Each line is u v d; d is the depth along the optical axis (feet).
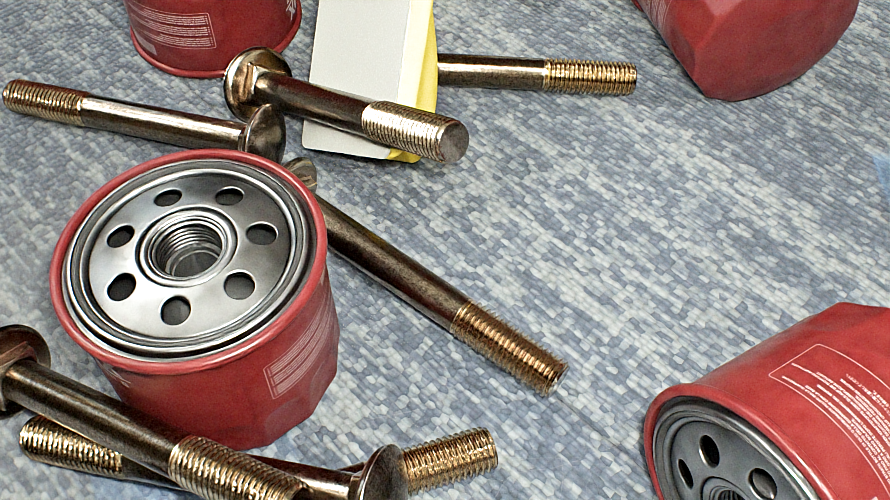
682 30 1.464
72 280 1.021
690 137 1.547
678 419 0.996
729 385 0.932
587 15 1.747
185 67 1.606
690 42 1.450
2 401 1.151
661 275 1.367
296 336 1.044
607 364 1.272
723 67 1.470
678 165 1.506
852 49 1.694
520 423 1.216
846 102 1.604
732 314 1.325
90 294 1.019
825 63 1.668
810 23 1.439
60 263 1.046
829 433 0.855
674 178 1.488
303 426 1.210
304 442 1.196
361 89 1.364
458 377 1.258
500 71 1.547
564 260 1.384
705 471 0.971
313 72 1.459
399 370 1.264
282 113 1.575
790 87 1.627
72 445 1.114
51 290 1.018
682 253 1.393
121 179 1.122
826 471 0.831
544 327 1.309
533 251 1.394
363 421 1.216
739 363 0.979
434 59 1.434
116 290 1.085
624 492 1.156
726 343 1.294
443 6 1.760
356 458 1.183
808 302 1.339
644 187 1.476
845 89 1.625
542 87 1.568
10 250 1.388
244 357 0.990
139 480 1.092
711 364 1.273
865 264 1.383
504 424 1.214
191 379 0.989
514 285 1.354
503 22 1.731
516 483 1.163
